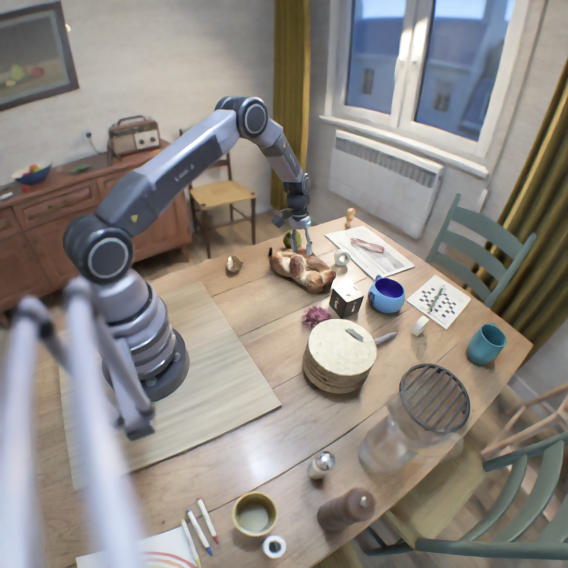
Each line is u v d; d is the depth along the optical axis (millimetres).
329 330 612
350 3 1277
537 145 729
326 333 606
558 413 613
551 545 228
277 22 1576
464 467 658
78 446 105
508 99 860
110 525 78
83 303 194
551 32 551
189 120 1957
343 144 1766
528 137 819
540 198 772
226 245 2389
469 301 760
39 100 1423
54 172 1601
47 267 1671
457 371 598
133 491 472
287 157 609
